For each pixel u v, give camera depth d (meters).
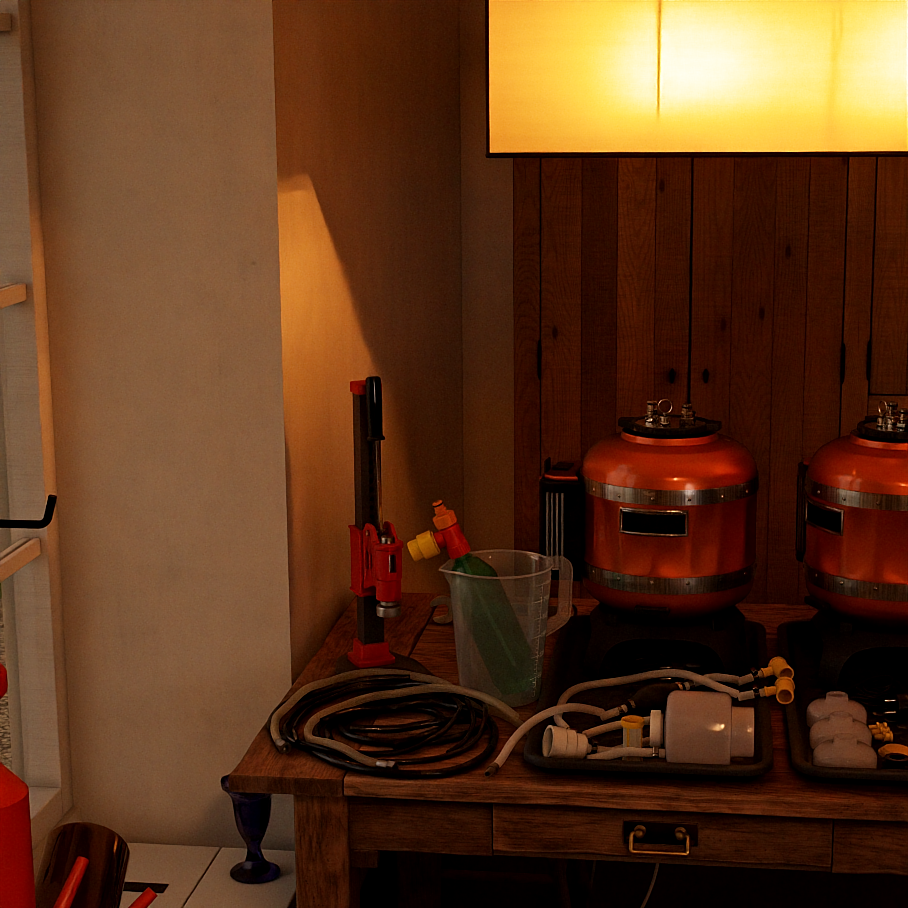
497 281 5.103
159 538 3.153
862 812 2.554
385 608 3.022
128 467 3.135
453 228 4.940
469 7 4.967
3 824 1.048
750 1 2.670
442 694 2.992
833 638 3.025
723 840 2.621
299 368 3.185
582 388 5.129
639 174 4.991
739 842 2.618
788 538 5.131
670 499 2.956
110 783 3.257
